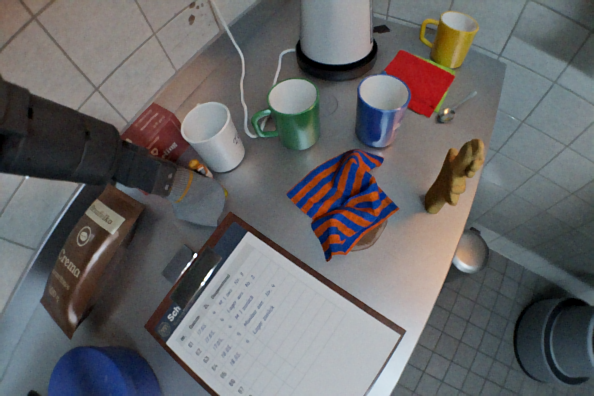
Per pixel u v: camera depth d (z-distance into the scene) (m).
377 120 0.374
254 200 0.427
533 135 0.611
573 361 0.706
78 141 0.158
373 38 0.521
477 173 0.403
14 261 0.344
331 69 0.496
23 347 0.367
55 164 0.148
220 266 0.386
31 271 0.368
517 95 0.555
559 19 0.356
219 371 0.330
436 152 0.425
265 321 0.351
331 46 0.449
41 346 0.366
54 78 0.301
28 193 0.335
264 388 0.317
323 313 0.347
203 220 0.400
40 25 0.246
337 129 0.462
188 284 0.378
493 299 1.112
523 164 0.710
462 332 1.080
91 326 0.374
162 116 0.415
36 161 0.134
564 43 0.385
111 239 0.381
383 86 0.401
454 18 0.452
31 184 0.335
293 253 0.388
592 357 0.626
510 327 1.051
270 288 0.367
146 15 0.378
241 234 0.402
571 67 0.411
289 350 0.333
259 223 0.411
